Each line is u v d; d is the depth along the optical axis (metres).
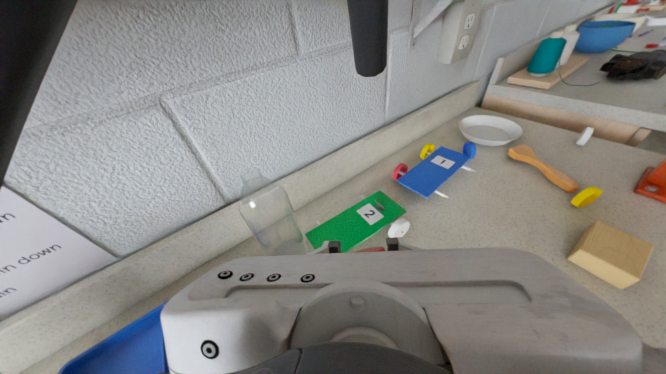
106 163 0.258
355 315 0.083
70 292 0.274
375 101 0.474
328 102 0.402
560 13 0.827
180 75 0.259
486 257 0.119
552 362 0.066
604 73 0.671
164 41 0.237
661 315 0.250
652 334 0.239
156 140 0.276
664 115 0.473
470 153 0.494
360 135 0.500
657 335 0.238
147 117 0.260
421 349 0.080
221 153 0.333
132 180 0.282
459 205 0.403
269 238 0.398
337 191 0.471
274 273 0.128
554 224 0.351
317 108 0.395
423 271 0.112
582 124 0.582
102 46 0.213
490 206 0.393
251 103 0.322
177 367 0.088
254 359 0.082
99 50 0.213
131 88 0.239
